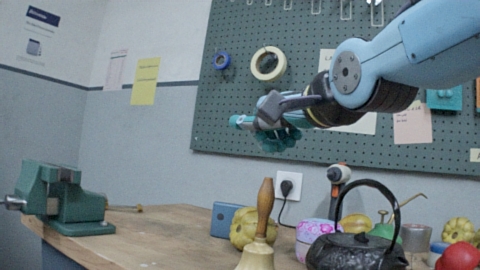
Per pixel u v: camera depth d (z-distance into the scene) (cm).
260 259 45.2
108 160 144.9
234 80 114.0
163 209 100.6
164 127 130.0
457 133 78.4
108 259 46.3
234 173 112.6
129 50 147.1
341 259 39.1
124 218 77.9
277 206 103.9
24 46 122.4
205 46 122.0
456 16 18.7
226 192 113.2
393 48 24.8
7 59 115.2
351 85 29.3
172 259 52.5
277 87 106.0
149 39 141.2
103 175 145.7
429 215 81.7
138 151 135.7
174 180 124.6
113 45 154.2
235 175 112.3
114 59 151.8
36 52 129.1
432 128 82.1
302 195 100.5
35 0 122.6
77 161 157.2
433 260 56.6
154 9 142.8
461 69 20.7
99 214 63.3
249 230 60.1
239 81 113.0
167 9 138.5
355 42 29.0
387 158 87.5
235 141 111.1
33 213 49.4
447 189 80.1
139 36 145.0
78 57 152.1
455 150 78.2
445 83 23.1
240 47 114.5
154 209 98.0
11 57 117.0
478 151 74.7
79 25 149.5
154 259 50.8
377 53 26.6
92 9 155.0
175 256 54.5
